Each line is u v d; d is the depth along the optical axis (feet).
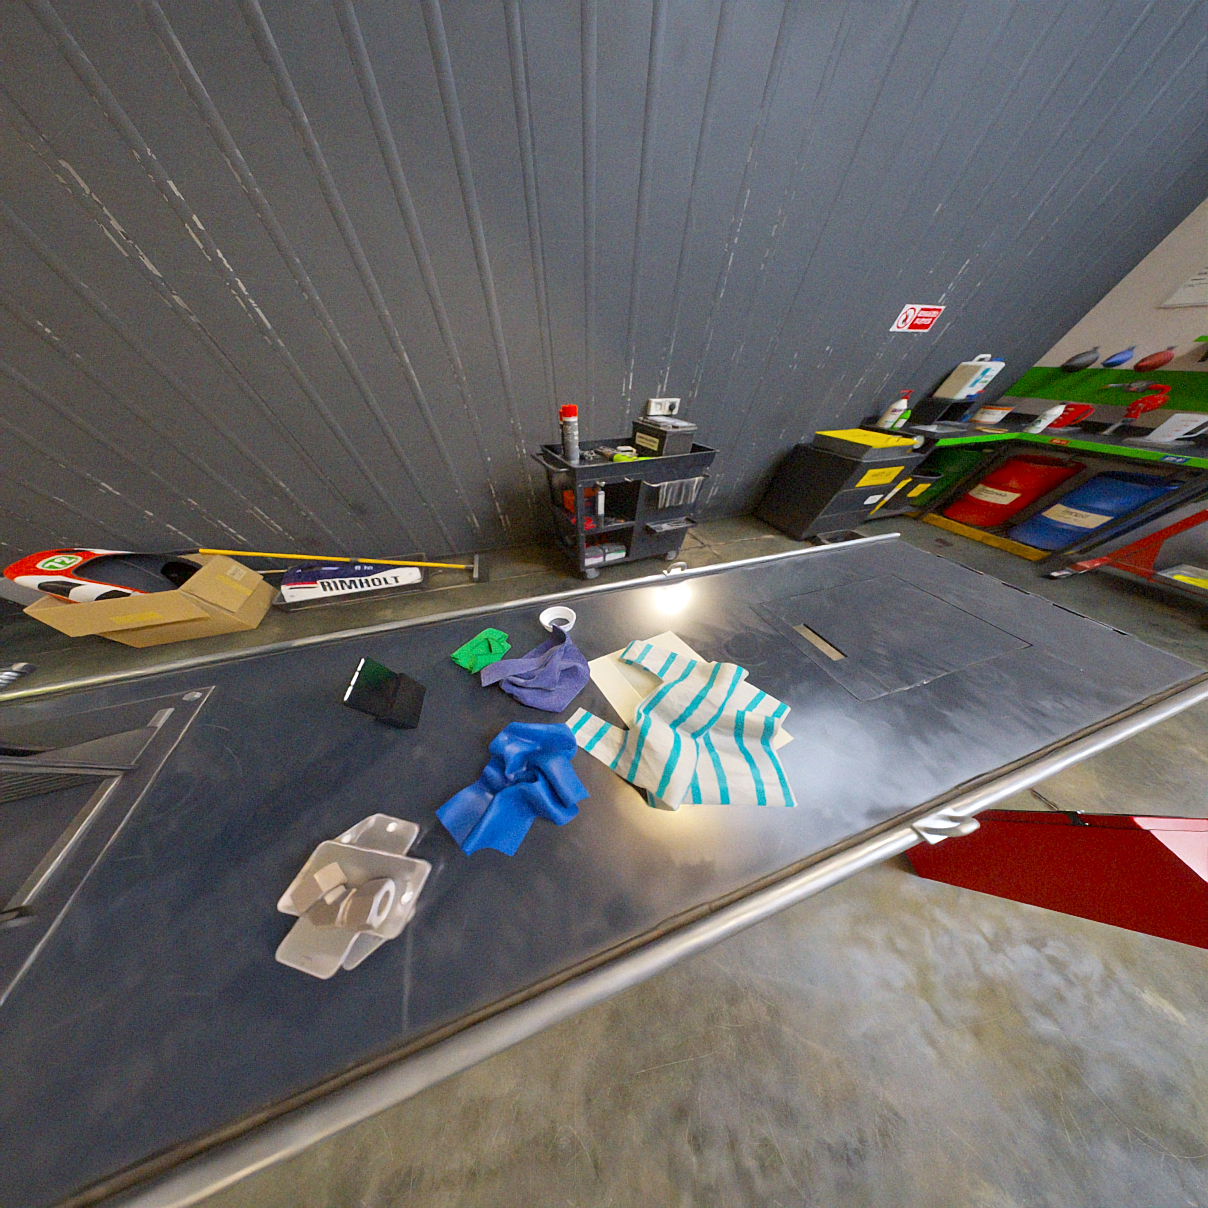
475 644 1.888
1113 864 1.770
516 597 5.916
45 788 1.203
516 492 6.078
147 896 1.047
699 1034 2.152
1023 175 4.201
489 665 1.702
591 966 0.925
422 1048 0.816
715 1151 1.838
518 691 1.593
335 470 4.846
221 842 1.162
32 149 2.384
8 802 1.247
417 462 5.091
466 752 1.424
